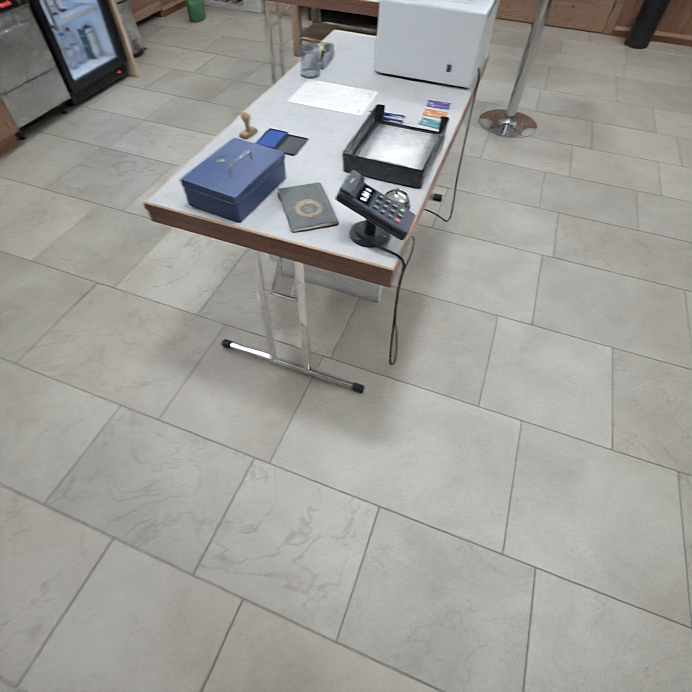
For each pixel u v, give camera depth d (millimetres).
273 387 1741
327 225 1196
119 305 1994
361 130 1419
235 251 2228
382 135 1484
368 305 2015
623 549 1392
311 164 1386
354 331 1920
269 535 1404
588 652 1227
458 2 1718
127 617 1263
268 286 2080
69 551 1367
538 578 1339
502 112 3155
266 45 3898
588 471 1547
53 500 1461
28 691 1159
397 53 1713
